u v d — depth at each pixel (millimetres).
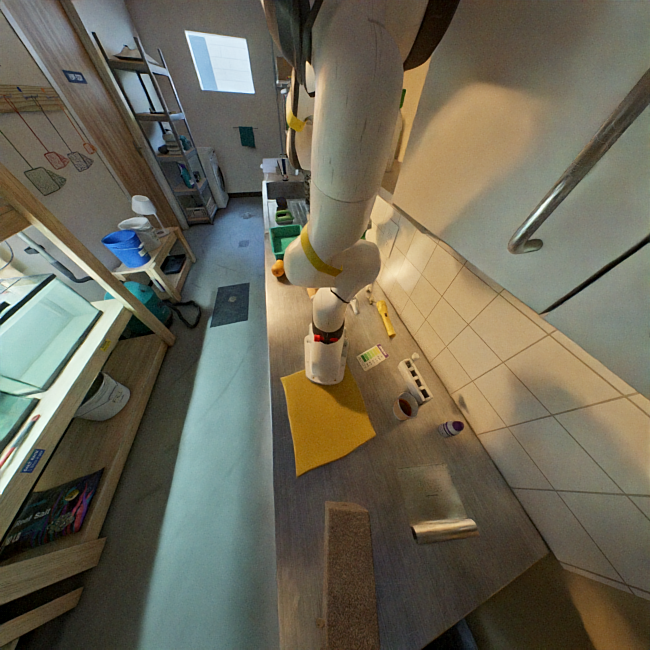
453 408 547
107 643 744
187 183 2766
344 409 530
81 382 938
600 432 288
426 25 166
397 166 583
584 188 134
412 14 161
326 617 248
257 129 3451
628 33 110
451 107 219
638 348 122
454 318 517
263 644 757
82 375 947
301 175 2383
